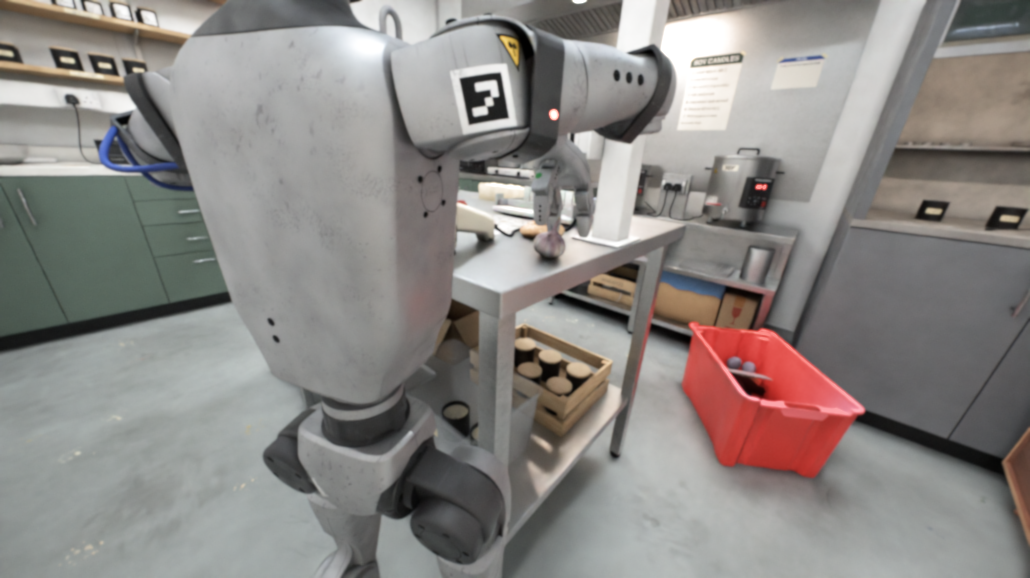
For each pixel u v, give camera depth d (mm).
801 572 965
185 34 2057
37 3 1661
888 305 1362
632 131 320
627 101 283
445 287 328
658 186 2515
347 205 225
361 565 579
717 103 2158
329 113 204
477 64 210
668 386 1753
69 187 1702
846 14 1718
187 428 1332
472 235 709
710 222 2087
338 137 208
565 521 1069
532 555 972
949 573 979
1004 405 1231
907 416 1409
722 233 1979
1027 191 1492
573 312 2546
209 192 261
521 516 781
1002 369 1213
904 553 1027
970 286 1213
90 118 2035
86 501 1043
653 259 1016
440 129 220
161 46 2165
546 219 492
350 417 348
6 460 1156
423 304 296
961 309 1240
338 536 537
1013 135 1479
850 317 1447
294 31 202
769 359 1614
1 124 1818
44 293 1734
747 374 1505
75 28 1908
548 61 227
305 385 322
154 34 2027
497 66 213
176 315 2180
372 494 354
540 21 2495
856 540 1057
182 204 2032
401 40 225
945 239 1224
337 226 231
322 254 244
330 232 235
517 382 1074
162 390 1525
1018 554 1038
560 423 996
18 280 1662
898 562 1002
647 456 1325
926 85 1598
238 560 920
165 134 303
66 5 1736
